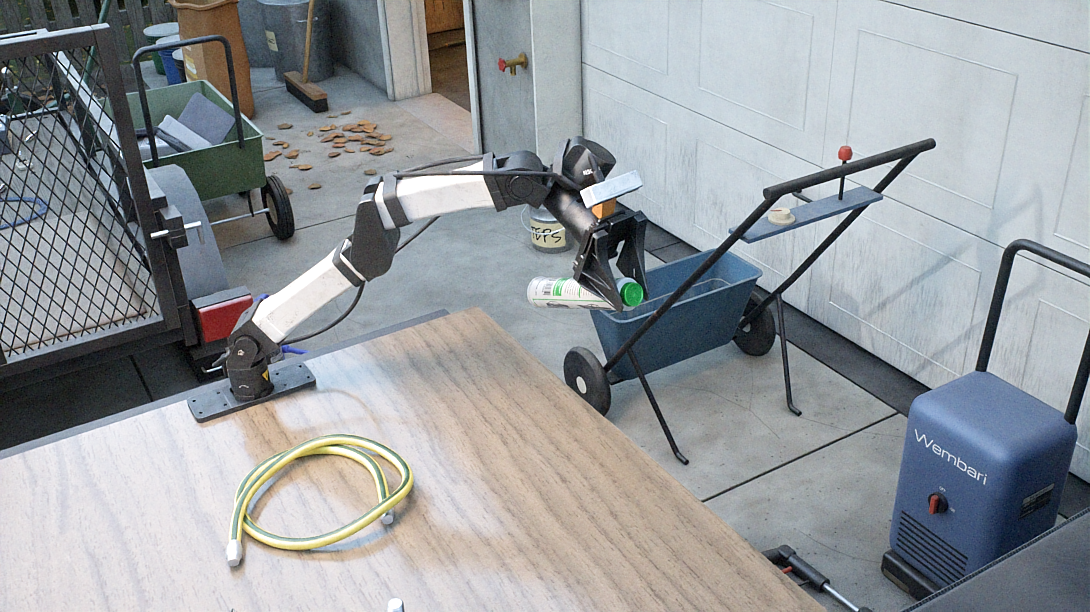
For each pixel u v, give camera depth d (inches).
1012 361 109.78
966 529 86.49
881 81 114.48
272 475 60.49
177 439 64.75
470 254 156.27
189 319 104.89
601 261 58.19
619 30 155.17
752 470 110.49
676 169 152.55
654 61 149.76
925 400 87.67
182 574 54.55
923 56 108.66
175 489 60.57
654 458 112.83
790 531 102.26
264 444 63.99
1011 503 83.42
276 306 64.38
